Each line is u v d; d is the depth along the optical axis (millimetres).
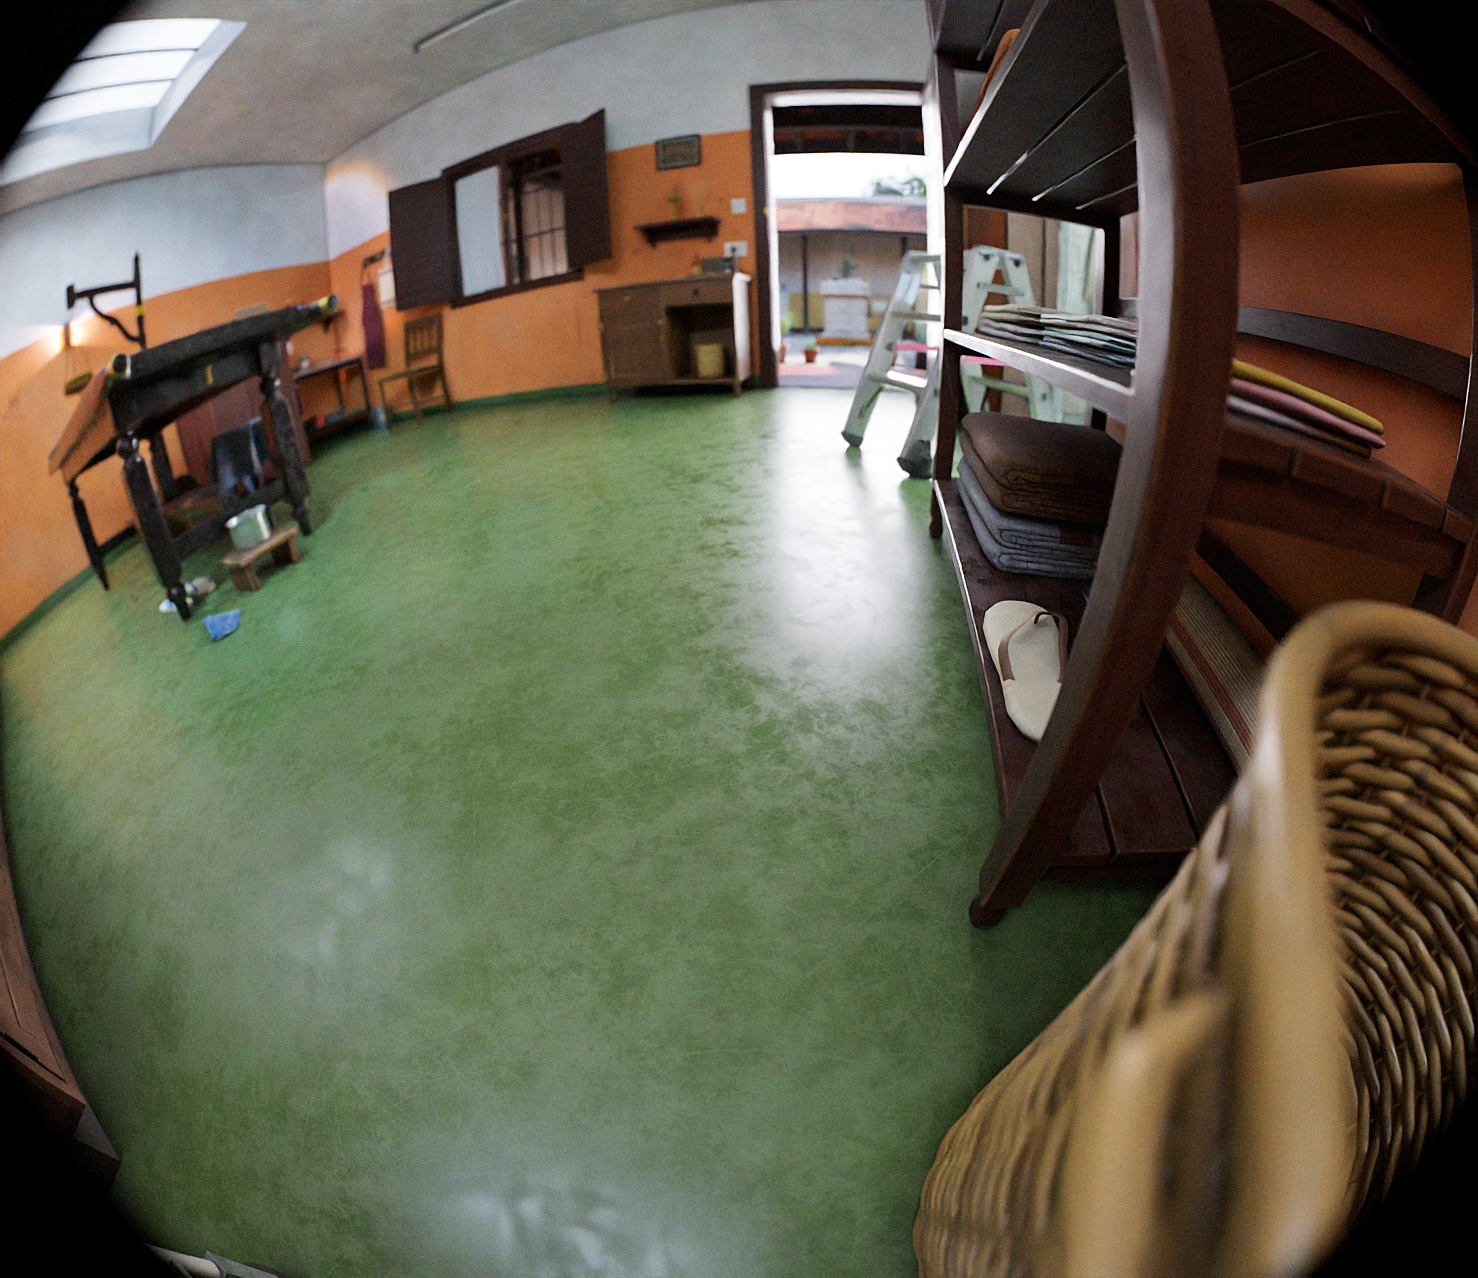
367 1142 229
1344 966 154
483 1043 352
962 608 969
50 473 990
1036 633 606
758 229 2798
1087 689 280
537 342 3487
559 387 3650
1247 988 51
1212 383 175
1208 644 467
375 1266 113
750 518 1373
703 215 2703
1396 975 103
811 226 8873
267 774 614
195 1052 219
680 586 1078
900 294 1702
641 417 2675
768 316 3099
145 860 408
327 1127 226
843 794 622
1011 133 465
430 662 879
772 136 3723
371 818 573
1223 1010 55
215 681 817
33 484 1104
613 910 495
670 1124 304
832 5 1790
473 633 958
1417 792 128
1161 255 163
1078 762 307
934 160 2039
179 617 1099
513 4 1490
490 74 2287
